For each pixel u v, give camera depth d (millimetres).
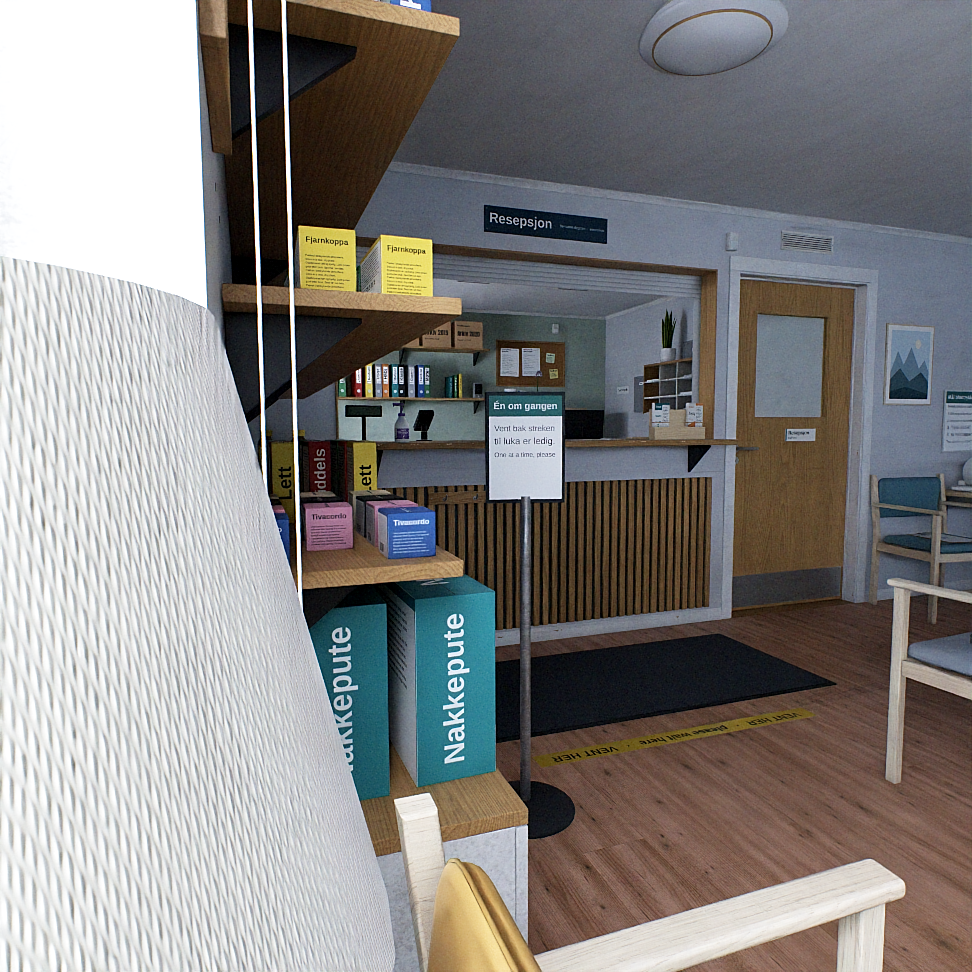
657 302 6586
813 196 3658
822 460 4325
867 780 2181
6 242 358
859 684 2998
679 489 3843
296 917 96
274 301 737
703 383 3975
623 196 3589
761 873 1728
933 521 3878
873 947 715
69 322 84
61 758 75
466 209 3324
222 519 101
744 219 3882
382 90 908
